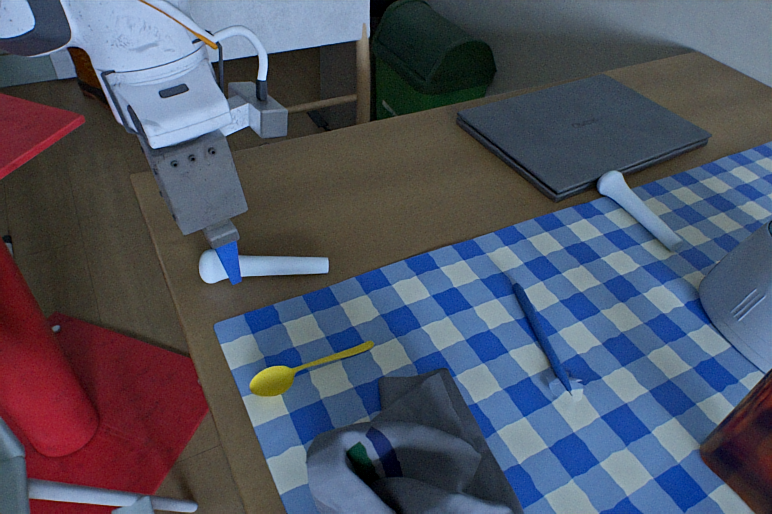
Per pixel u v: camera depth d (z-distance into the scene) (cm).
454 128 84.8
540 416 49.7
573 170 74.4
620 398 51.5
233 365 51.6
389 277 61.0
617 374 53.6
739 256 56.7
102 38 40.5
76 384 113.0
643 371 54.1
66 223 172.0
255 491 43.5
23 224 170.4
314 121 213.8
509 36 162.4
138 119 40.3
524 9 154.1
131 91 41.5
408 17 169.7
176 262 60.7
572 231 68.7
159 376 133.7
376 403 49.7
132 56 40.9
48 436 112.4
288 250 63.2
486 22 169.6
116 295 152.5
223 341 53.4
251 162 75.0
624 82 100.1
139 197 68.3
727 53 109.3
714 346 56.9
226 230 51.6
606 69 135.6
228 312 56.1
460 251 64.7
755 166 82.2
